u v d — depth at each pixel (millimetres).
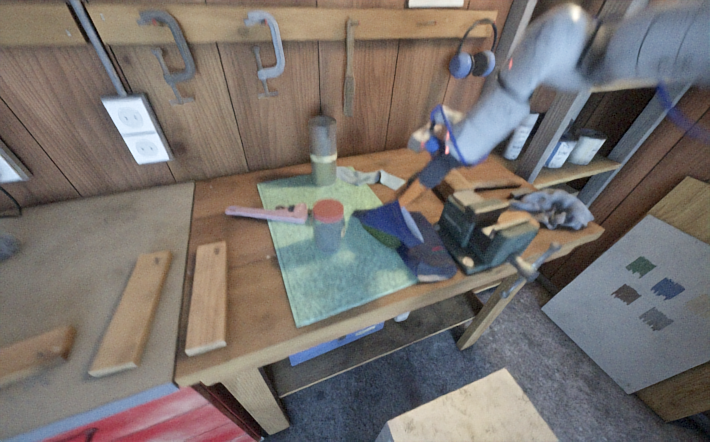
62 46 583
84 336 477
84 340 472
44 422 382
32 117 639
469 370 1298
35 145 674
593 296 1323
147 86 680
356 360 1042
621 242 1207
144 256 599
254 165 924
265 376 744
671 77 235
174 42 630
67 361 445
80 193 783
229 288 562
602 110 1222
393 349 1078
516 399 555
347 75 792
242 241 669
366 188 861
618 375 1261
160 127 742
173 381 433
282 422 1029
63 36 560
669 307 1088
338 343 1053
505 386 573
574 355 1366
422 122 1066
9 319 498
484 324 1195
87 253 626
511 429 516
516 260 545
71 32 560
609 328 1276
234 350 465
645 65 241
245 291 557
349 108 862
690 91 971
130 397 408
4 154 643
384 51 836
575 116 1298
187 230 695
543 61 300
